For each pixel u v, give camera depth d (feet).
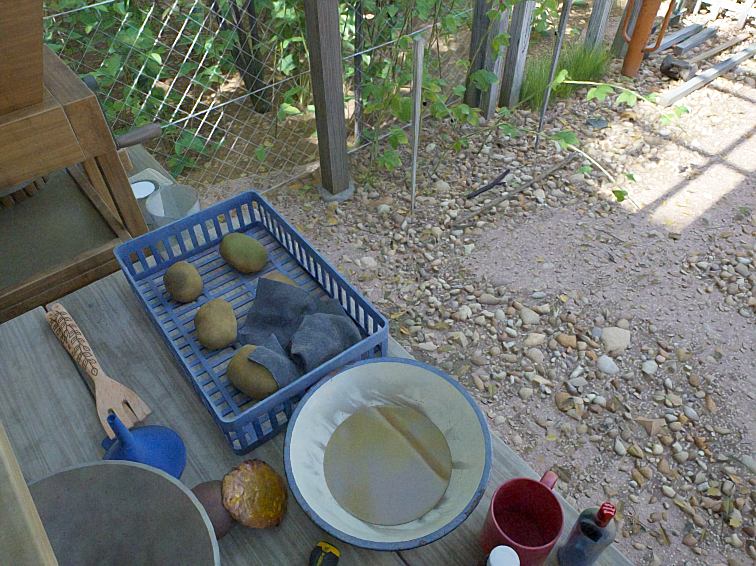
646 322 6.744
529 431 5.756
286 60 7.869
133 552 1.602
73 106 3.030
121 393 2.747
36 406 2.765
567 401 5.974
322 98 7.344
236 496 2.242
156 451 2.443
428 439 2.503
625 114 10.003
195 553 1.486
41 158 3.074
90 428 2.679
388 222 8.071
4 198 3.981
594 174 8.830
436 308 6.989
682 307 6.891
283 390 2.465
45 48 3.472
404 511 2.285
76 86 3.130
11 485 0.991
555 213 8.150
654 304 6.928
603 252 7.578
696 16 12.919
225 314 2.944
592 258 7.500
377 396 2.623
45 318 3.155
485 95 9.749
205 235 3.446
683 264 7.389
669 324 6.711
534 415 5.908
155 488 1.590
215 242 3.523
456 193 8.499
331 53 6.955
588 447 5.663
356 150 9.312
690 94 10.525
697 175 8.738
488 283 7.247
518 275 7.299
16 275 3.554
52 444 2.624
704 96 10.517
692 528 5.048
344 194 8.440
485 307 7.002
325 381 2.517
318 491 2.295
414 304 6.993
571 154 9.268
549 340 6.637
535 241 7.741
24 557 0.908
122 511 1.608
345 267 7.439
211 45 10.287
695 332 6.599
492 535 2.098
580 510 5.196
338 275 2.953
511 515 2.362
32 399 2.793
